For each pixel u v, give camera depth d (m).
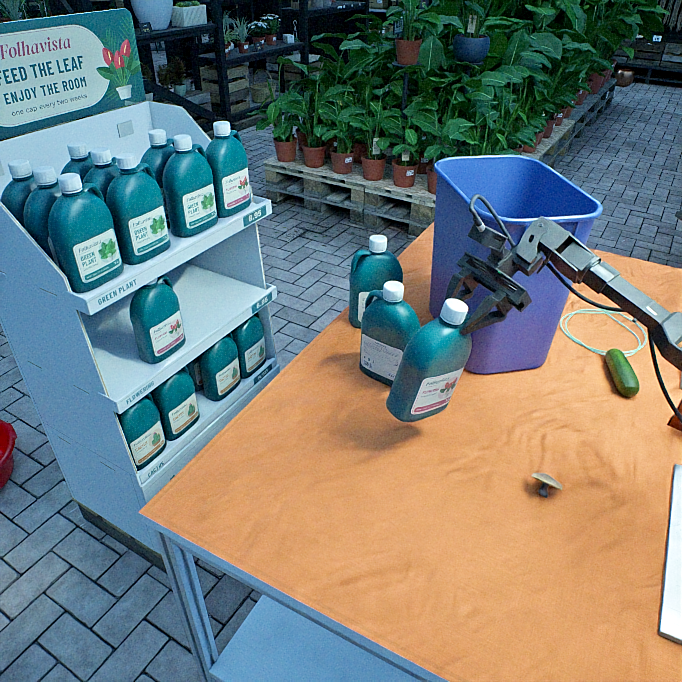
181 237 1.366
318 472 1.016
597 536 0.910
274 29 5.845
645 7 5.660
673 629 0.772
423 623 0.792
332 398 1.179
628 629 0.784
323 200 3.811
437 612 0.805
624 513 0.947
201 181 1.328
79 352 1.239
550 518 0.938
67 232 1.070
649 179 4.593
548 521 0.933
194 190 1.320
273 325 2.795
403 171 3.434
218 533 0.909
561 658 0.752
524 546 0.894
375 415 1.139
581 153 5.128
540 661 0.749
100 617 1.586
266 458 1.042
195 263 1.808
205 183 1.342
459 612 0.805
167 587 1.666
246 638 1.317
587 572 0.857
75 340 1.220
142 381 1.318
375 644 0.773
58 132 1.360
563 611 0.806
